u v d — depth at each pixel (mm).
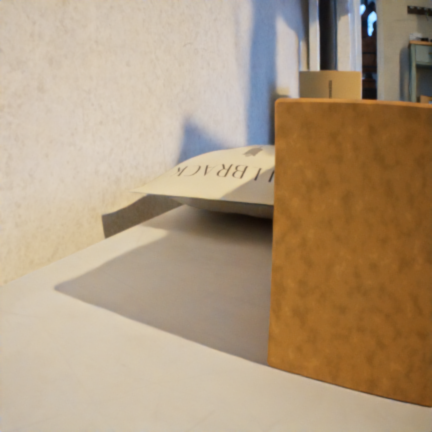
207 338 160
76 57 310
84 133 327
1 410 118
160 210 448
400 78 2953
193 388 130
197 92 509
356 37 1360
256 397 124
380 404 113
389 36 2934
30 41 266
